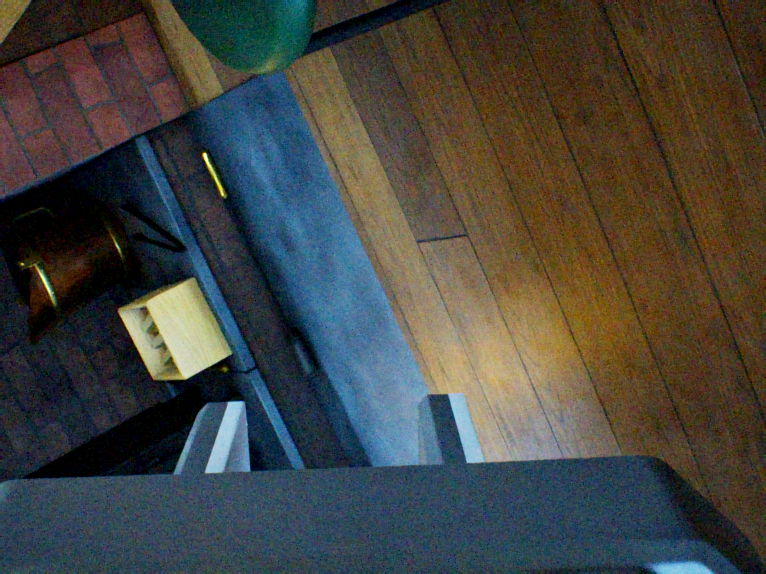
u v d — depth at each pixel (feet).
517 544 0.440
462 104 5.431
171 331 8.344
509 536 0.445
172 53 8.057
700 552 0.438
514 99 5.082
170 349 8.332
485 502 0.471
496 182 5.500
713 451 5.065
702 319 4.720
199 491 0.486
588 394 5.694
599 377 5.544
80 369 10.269
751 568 0.468
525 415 6.314
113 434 9.315
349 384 8.151
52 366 10.152
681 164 4.402
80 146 7.846
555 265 5.416
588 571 0.435
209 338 8.470
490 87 5.186
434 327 6.719
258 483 0.492
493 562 0.435
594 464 0.499
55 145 7.765
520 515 0.460
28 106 7.687
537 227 5.393
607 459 0.504
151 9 8.003
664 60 4.220
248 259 8.576
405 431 7.723
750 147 4.069
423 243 6.363
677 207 4.533
